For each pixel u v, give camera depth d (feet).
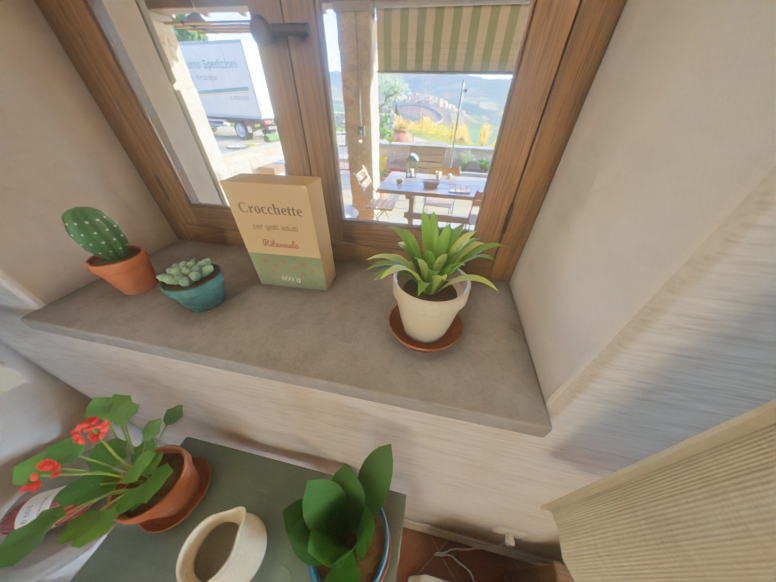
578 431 1.085
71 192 1.523
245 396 1.646
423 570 3.198
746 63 0.506
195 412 2.135
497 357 1.246
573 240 1.042
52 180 1.442
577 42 1.005
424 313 1.053
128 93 1.490
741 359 0.684
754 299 0.575
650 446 1.045
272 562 1.670
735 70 0.524
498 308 1.547
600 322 0.813
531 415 1.016
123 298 1.543
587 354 0.853
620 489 0.759
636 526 0.693
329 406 1.467
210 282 1.370
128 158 1.772
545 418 1.008
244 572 1.417
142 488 1.411
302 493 1.966
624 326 0.722
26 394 2.176
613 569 0.753
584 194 1.011
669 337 0.687
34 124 1.352
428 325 1.138
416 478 2.036
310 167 1.559
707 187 0.545
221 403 1.839
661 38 0.733
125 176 1.770
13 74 1.266
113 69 1.423
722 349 0.677
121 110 1.564
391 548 1.735
